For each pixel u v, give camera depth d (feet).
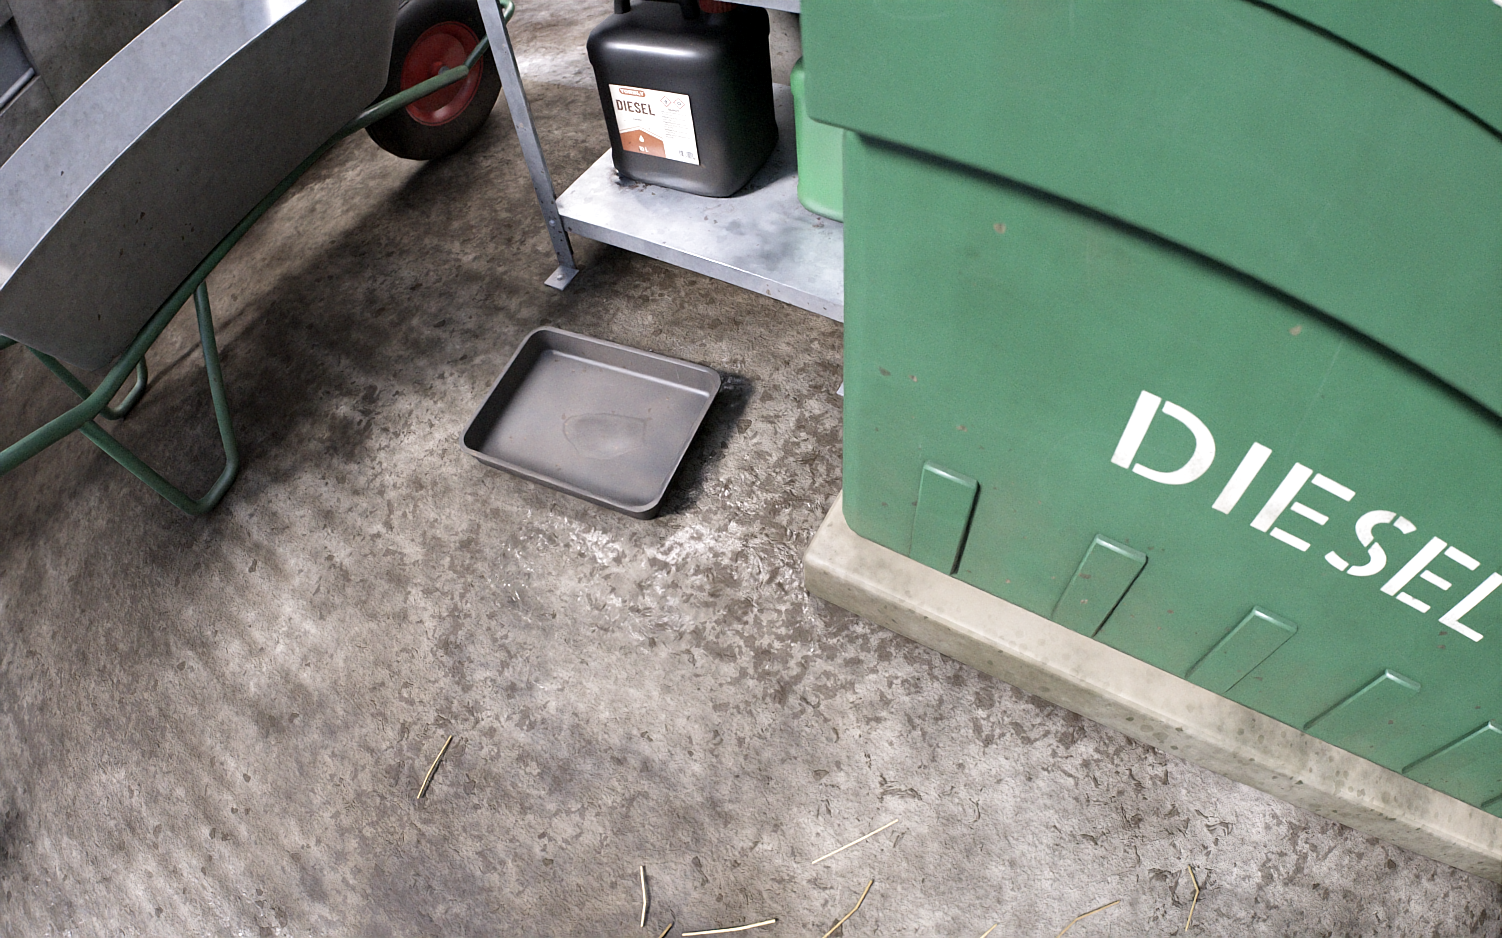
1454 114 0.715
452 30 4.451
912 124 1.333
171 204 2.650
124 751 2.927
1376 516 1.486
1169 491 1.859
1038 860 2.581
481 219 4.573
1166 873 2.483
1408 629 1.665
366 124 3.780
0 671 3.157
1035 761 2.774
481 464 3.631
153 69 3.348
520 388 3.822
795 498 3.422
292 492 3.642
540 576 3.316
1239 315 1.361
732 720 2.955
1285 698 2.244
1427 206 0.856
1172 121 1.051
